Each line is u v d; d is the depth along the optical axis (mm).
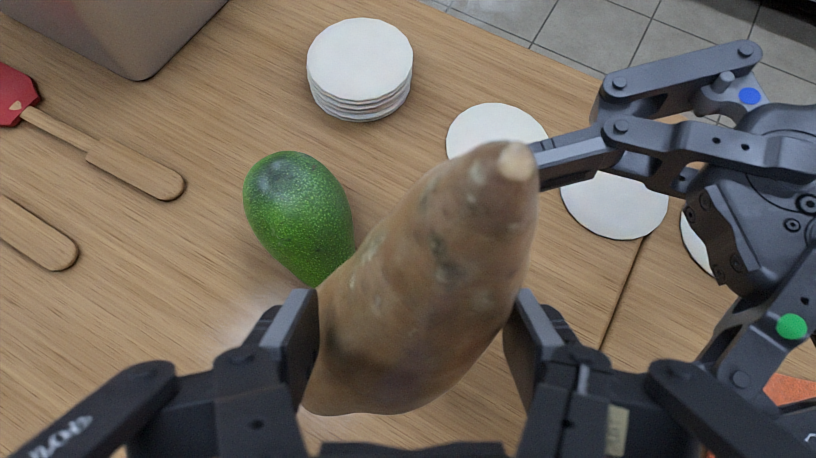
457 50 418
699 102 184
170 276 333
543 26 1522
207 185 361
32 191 356
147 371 95
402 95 385
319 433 296
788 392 308
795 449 75
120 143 374
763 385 136
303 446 69
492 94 400
